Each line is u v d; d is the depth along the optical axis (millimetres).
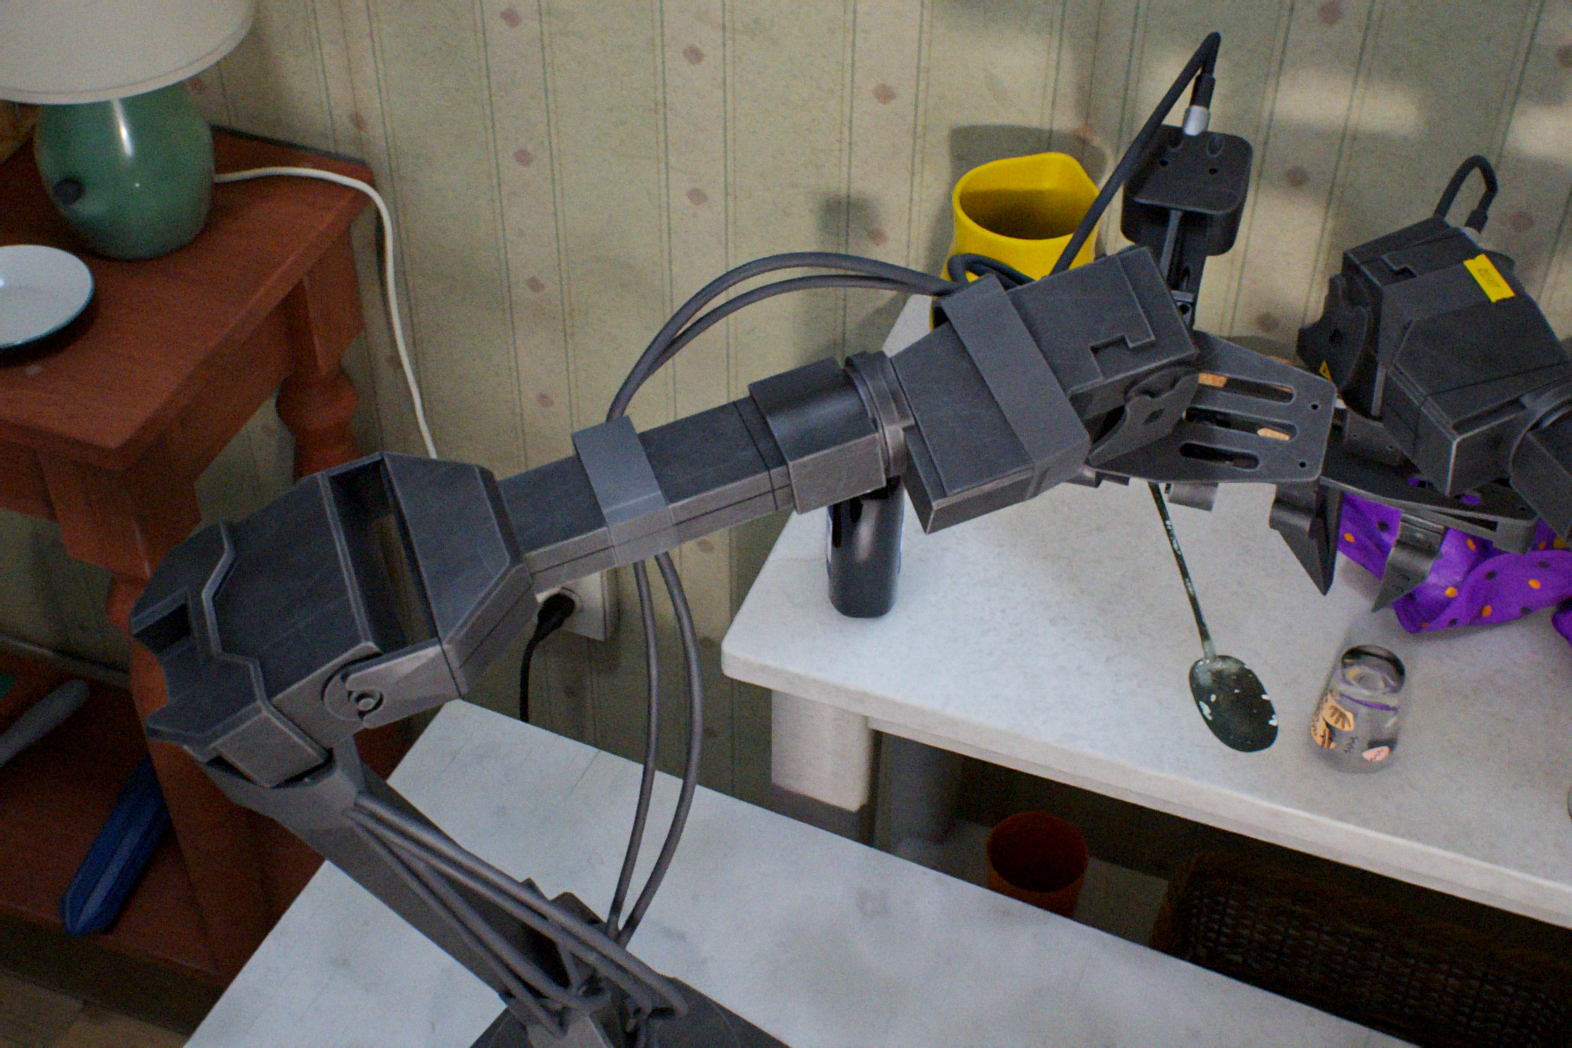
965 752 1224
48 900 1825
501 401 1660
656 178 1464
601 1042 897
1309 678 1168
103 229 1413
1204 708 905
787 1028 1105
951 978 1129
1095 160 1330
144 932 1801
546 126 1470
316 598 721
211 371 1383
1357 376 925
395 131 1522
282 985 1123
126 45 1285
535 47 1430
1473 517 950
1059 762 1140
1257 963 1584
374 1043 1098
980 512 768
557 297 1568
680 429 764
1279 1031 1106
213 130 1585
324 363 1564
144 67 1298
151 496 1386
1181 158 874
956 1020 1110
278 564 740
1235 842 1680
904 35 1322
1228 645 1186
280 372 1551
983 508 764
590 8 1394
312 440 1628
